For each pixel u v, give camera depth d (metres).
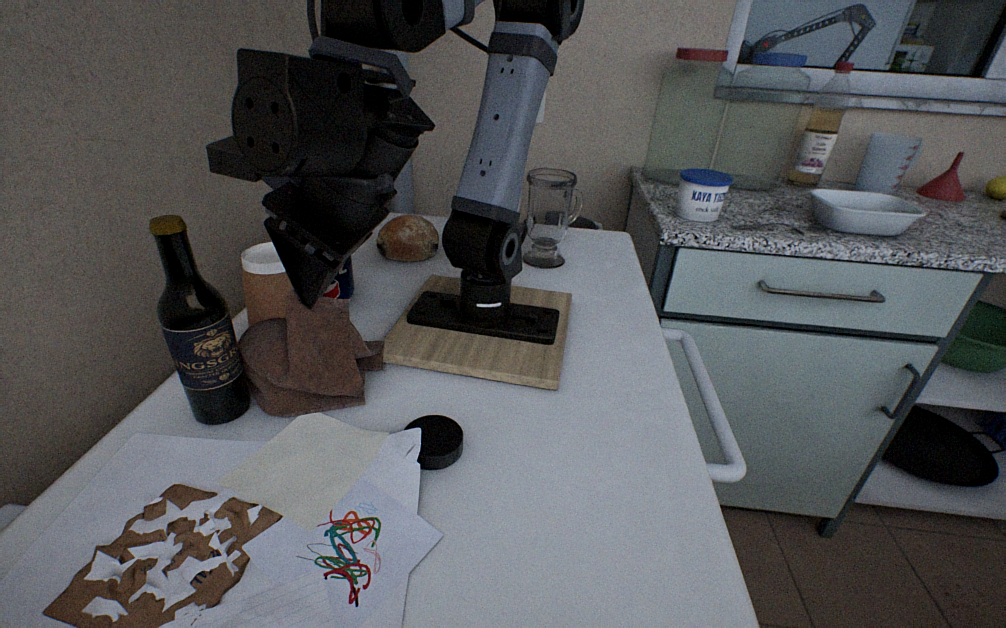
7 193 0.452
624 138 1.397
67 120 0.502
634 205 1.372
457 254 0.570
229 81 0.747
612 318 0.700
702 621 0.348
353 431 0.486
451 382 0.561
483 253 0.549
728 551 0.398
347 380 0.509
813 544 1.380
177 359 0.446
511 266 0.585
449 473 0.450
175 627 0.323
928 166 1.349
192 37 0.662
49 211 0.492
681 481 0.455
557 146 1.428
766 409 1.180
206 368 0.452
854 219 0.988
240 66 0.300
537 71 0.525
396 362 0.580
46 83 0.477
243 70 0.300
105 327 0.570
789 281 1.014
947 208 1.202
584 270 0.831
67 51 0.495
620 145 1.408
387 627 0.334
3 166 0.447
